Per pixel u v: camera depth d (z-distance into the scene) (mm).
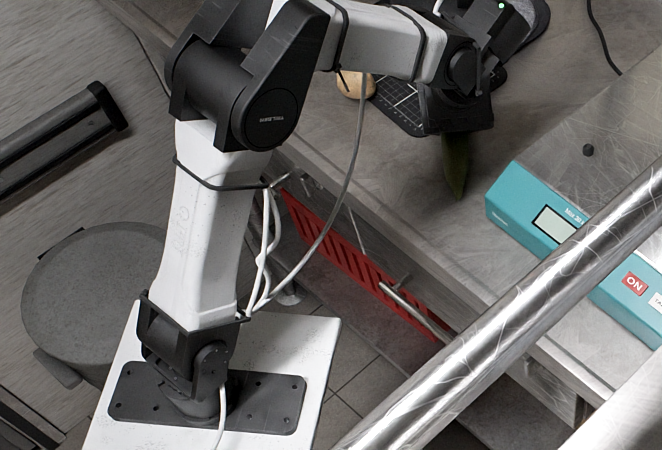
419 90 1060
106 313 1440
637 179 258
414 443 220
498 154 1165
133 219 1669
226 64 693
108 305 1446
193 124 724
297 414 945
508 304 235
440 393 223
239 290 2047
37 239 1532
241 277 2022
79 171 1511
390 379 2002
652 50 1264
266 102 696
